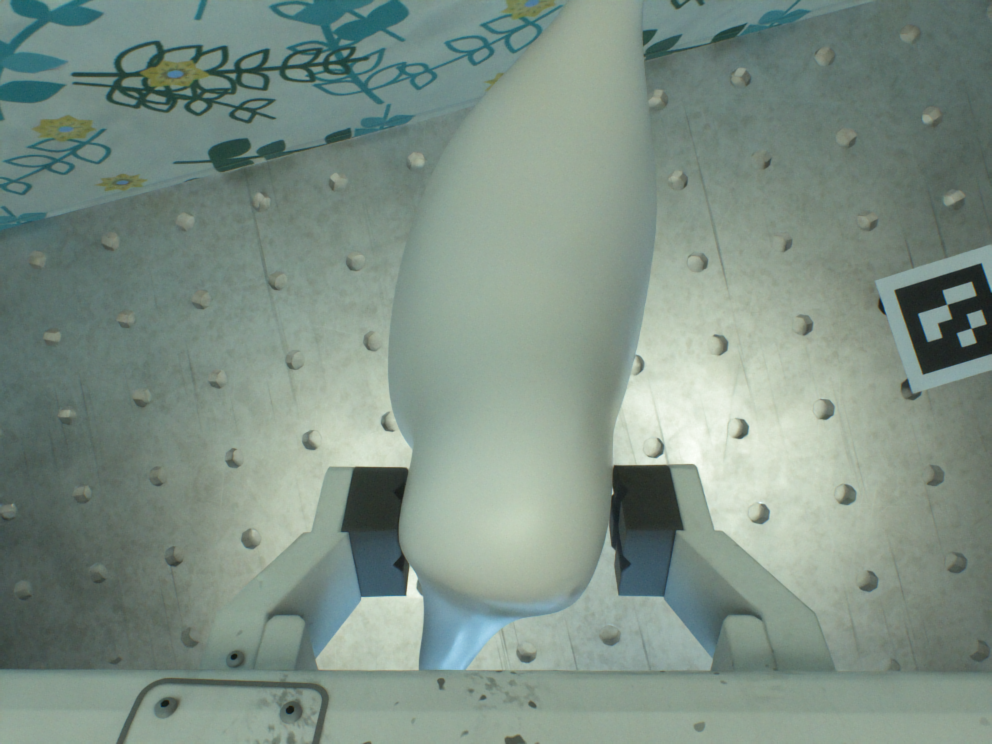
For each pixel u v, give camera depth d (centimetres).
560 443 12.2
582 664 48.2
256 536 51.4
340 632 49.5
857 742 9.3
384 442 49.7
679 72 49.1
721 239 48.5
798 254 48.1
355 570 13.8
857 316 47.6
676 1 42.5
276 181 51.0
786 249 49.1
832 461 47.4
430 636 13.8
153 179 50.0
